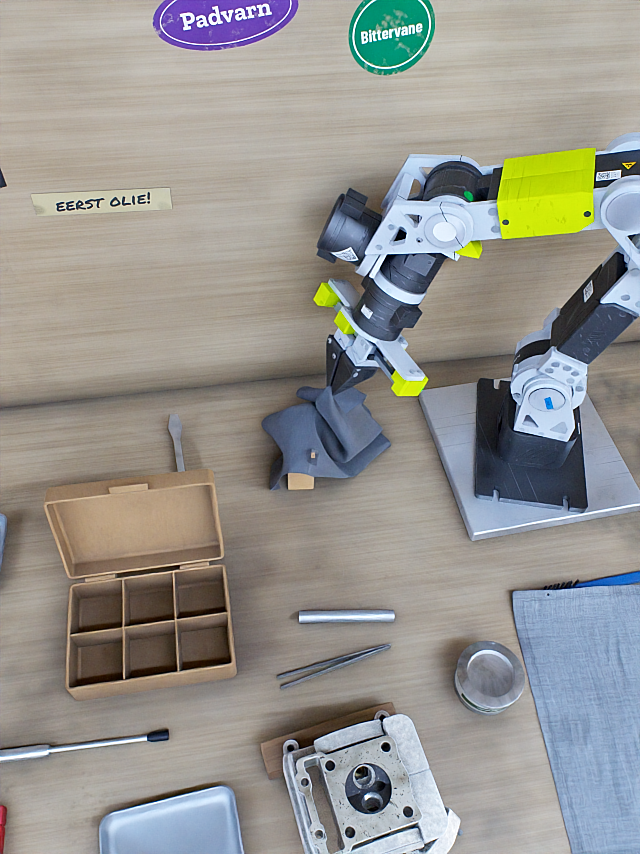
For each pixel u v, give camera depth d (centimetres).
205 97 65.4
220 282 82.7
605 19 65.7
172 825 66.1
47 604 78.2
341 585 80.6
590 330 70.3
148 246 77.2
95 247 76.2
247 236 78.3
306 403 87.1
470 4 62.7
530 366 77.0
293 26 61.7
